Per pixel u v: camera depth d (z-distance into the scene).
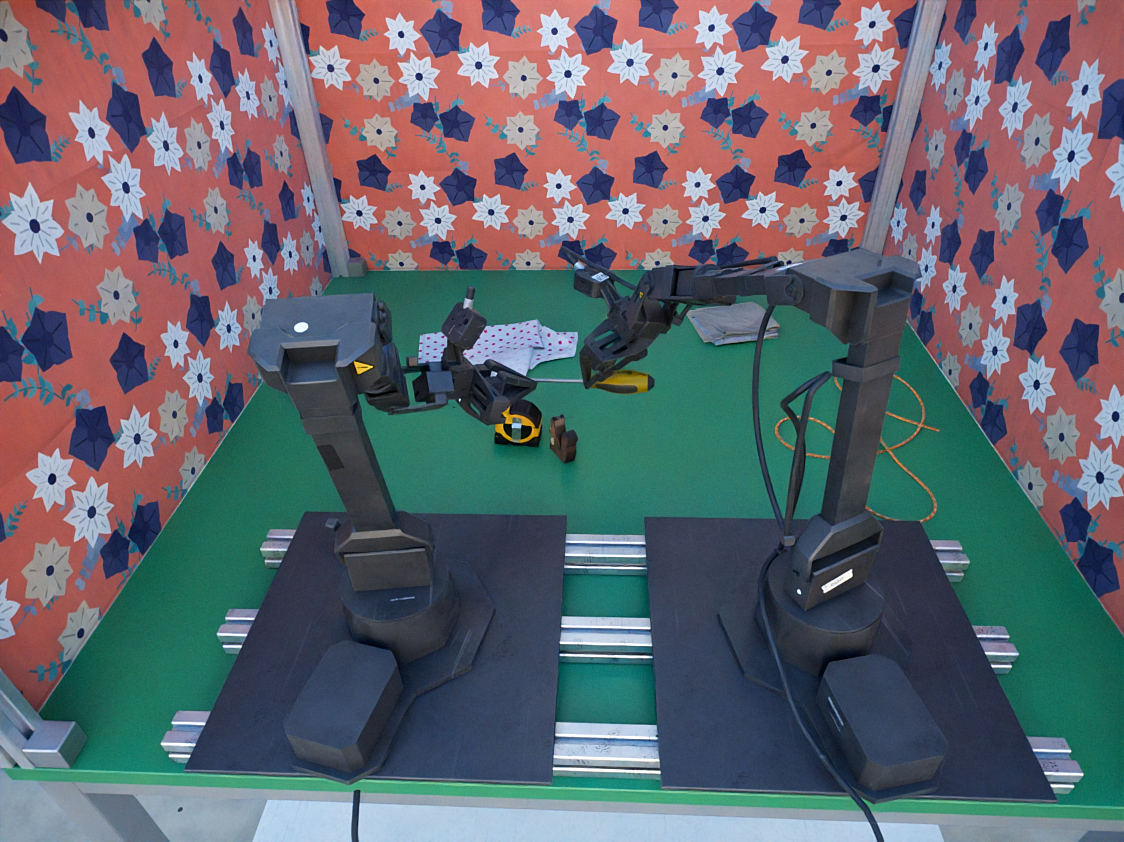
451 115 1.569
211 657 0.903
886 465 1.161
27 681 0.832
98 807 0.872
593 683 0.860
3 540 0.797
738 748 0.744
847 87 1.498
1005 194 1.162
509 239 1.734
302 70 1.492
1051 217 1.043
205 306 1.202
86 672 0.890
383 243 1.756
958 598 0.946
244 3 1.325
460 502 1.117
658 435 1.238
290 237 1.530
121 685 0.875
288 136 1.516
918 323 1.475
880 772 0.677
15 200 0.810
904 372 1.374
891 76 1.481
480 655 0.841
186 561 1.034
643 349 1.011
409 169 1.644
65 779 0.804
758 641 0.836
